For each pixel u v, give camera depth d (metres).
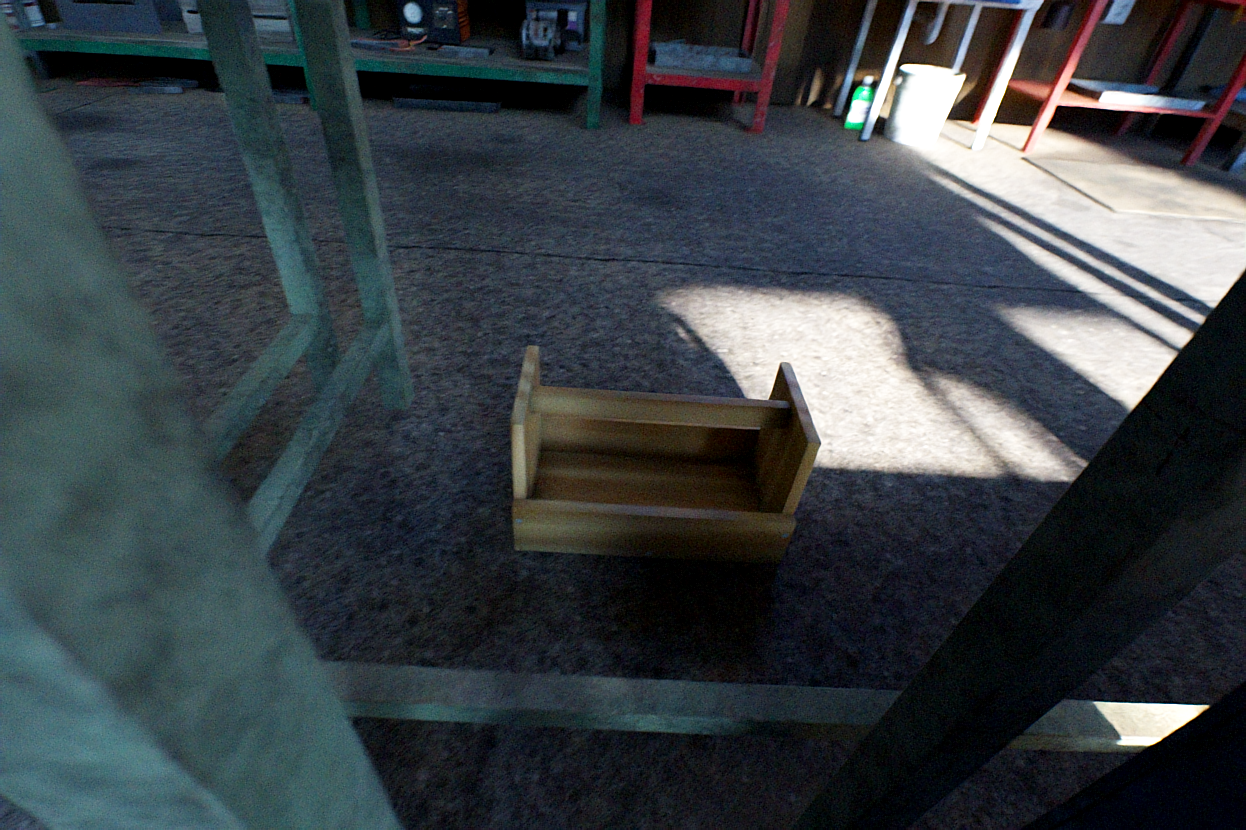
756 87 2.414
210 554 0.106
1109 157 2.593
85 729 0.089
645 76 2.399
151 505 0.091
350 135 0.712
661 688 0.474
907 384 1.136
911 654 0.701
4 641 0.073
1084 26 2.266
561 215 1.680
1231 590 0.801
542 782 0.573
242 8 0.651
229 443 0.686
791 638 0.708
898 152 2.432
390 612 0.703
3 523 0.068
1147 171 2.420
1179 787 0.189
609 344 1.180
